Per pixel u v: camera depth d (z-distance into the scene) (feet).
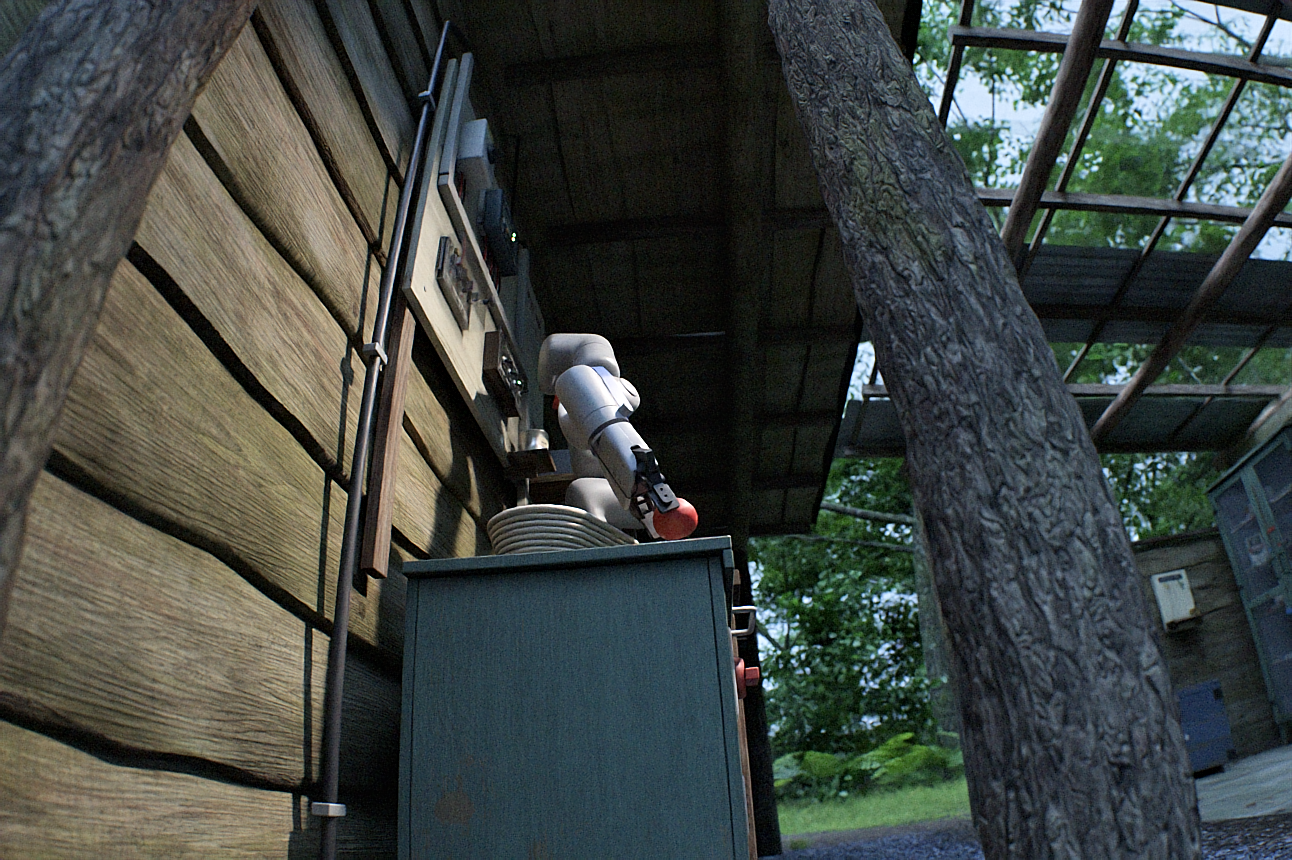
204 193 2.129
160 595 1.789
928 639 43.178
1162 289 11.217
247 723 2.068
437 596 2.913
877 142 2.303
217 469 2.126
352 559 2.771
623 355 10.560
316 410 2.825
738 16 5.756
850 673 60.425
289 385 2.617
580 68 6.617
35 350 0.933
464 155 4.535
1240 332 11.904
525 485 5.619
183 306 2.004
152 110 1.243
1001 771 1.487
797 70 2.759
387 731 3.115
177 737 1.713
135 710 1.575
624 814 2.438
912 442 2.036
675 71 6.927
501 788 2.518
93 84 1.091
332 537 2.883
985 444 1.735
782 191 8.283
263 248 2.523
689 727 2.571
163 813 1.613
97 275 1.129
